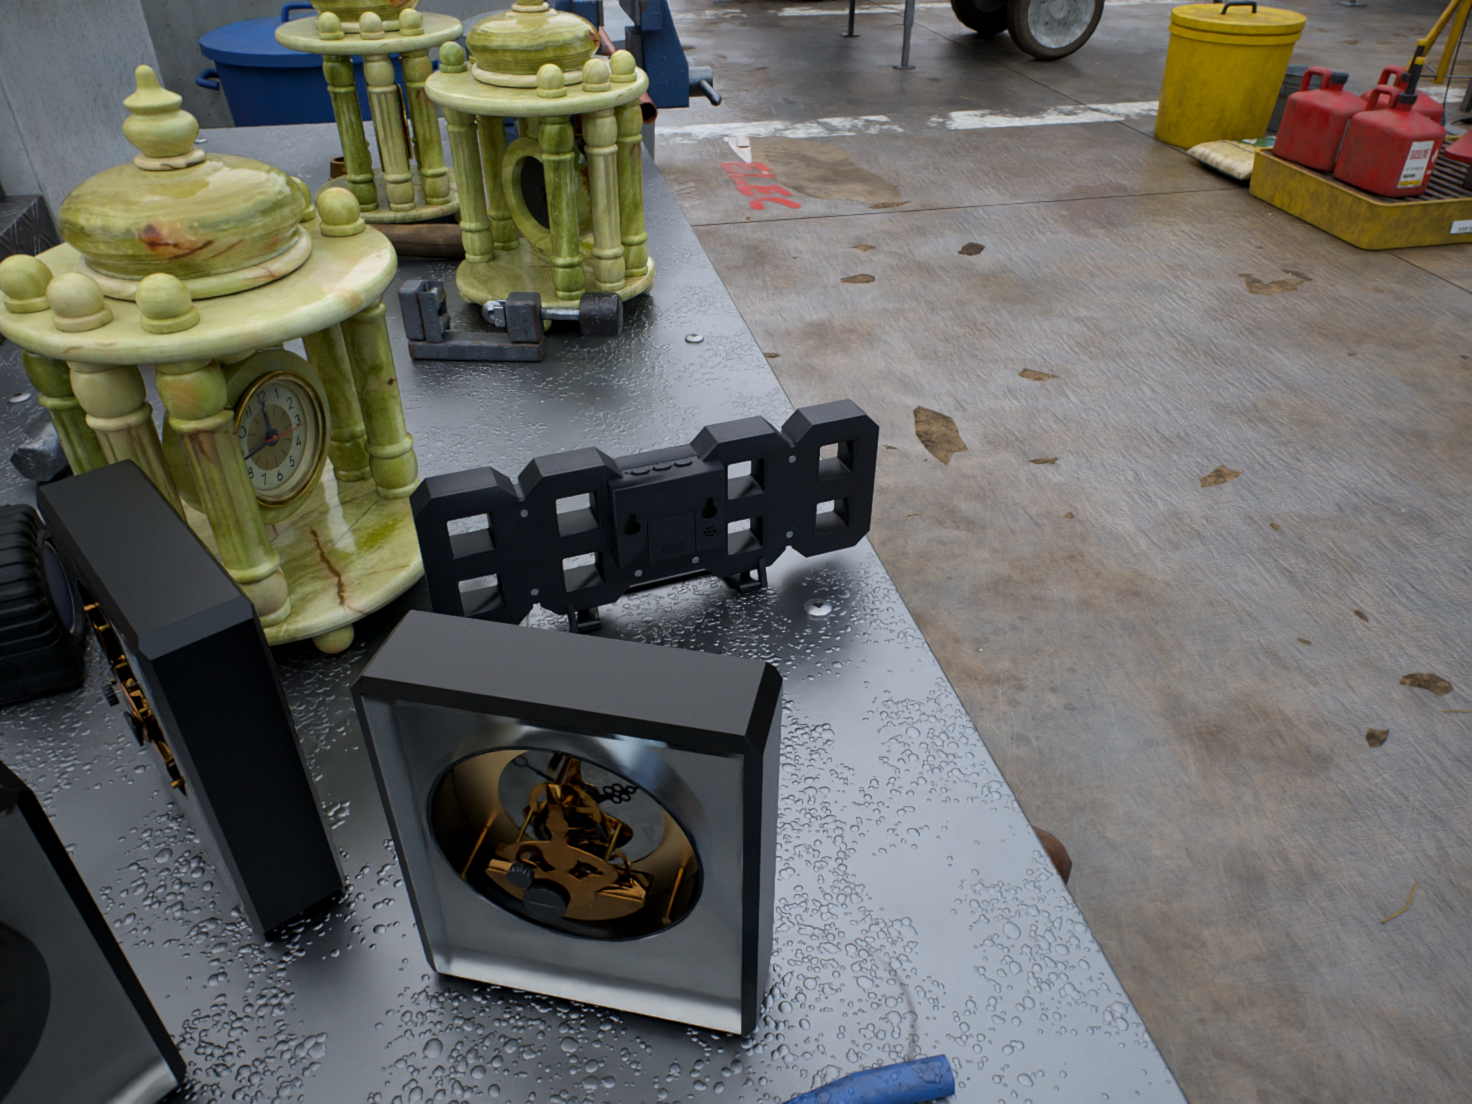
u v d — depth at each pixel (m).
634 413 0.758
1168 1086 0.364
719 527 0.548
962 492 2.170
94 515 0.377
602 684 0.306
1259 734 1.612
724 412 0.760
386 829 0.452
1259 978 1.278
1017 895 0.427
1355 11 7.161
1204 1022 1.232
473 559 0.514
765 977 0.383
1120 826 1.467
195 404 0.443
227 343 0.431
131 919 0.415
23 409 0.758
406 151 1.039
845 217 3.589
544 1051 0.372
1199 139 4.268
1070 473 2.234
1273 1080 1.177
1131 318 2.903
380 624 0.564
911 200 3.744
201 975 0.396
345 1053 0.372
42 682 0.508
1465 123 4.683
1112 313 2.930
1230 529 2.065
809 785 0.473
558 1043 0.375
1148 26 6.644
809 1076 0.366
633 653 0.318
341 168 1.149
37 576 0.487
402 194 1.021
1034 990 0.393
